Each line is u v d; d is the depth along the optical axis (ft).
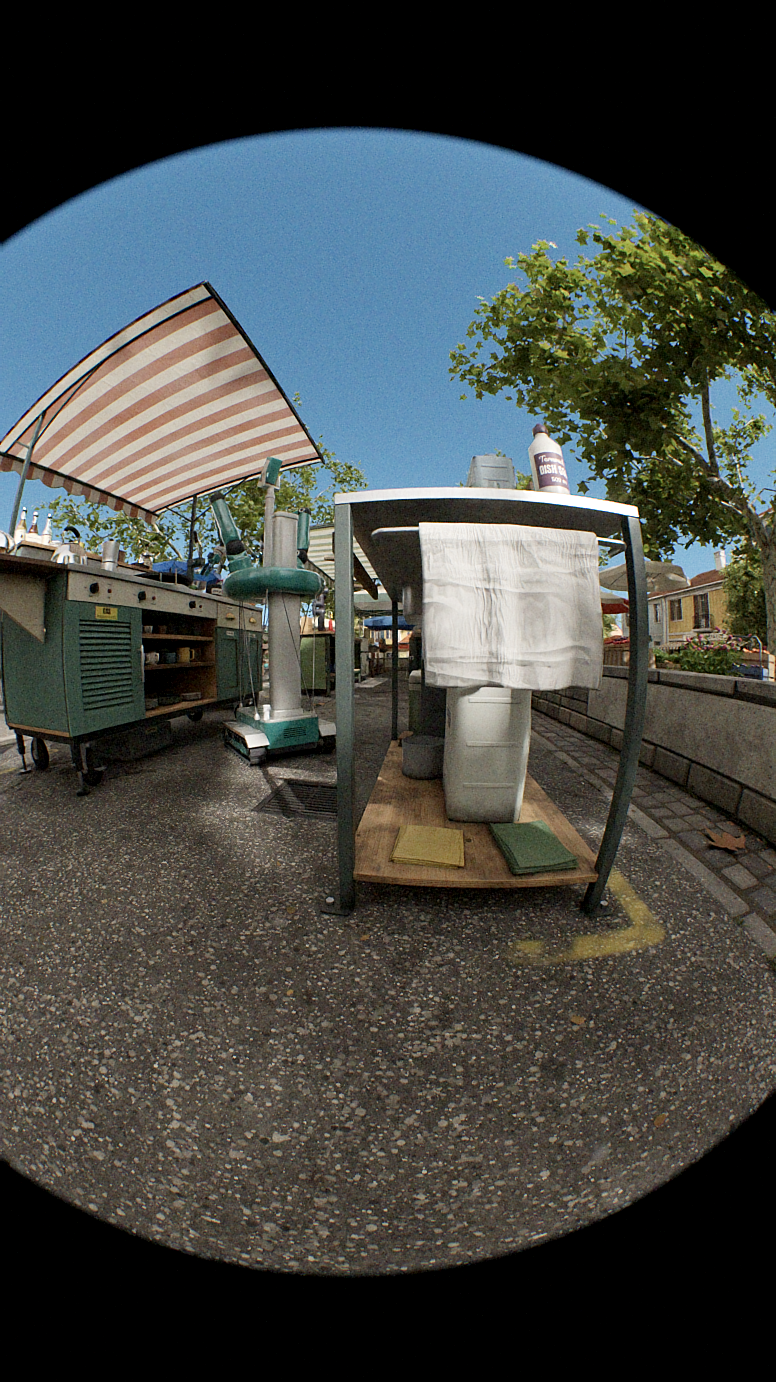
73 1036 0.706
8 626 3.505
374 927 1.853
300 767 5.102
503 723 2.399
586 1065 0.646
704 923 1.123
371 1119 0.625
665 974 0.936
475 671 1.479
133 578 4.144
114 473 6.107
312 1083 0.805
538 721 8.424
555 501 1.424
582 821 2.937
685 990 0.756
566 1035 0.855
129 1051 0.764
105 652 3.845
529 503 1.479
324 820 3.380
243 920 1.871
